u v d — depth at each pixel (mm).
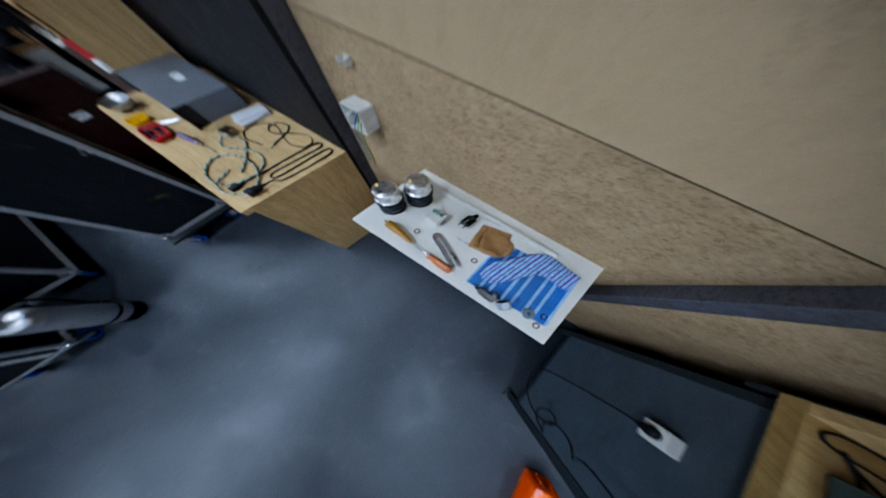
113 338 1202
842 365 375
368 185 1038
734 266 329
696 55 179
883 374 342
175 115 806
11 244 1117
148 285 1315
